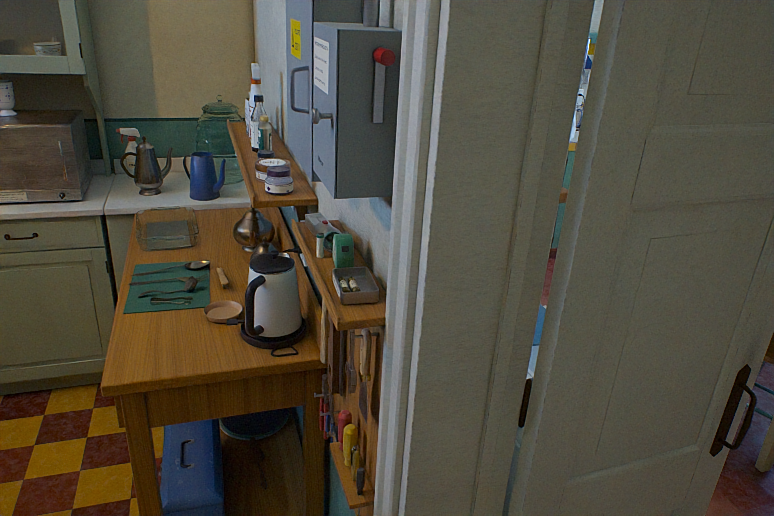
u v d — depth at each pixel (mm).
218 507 1790
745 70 844
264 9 2373
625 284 943
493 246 877
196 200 2578
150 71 2748
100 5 2584
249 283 1490
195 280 1841
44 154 2358
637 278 944
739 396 1173
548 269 4314
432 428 992
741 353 1119
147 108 2809
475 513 1097
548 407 988
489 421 1009
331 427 1439
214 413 1573
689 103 837
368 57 858
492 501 1116
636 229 903
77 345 2655
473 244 865
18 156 2333
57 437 2483
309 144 1149
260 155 1807
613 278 920
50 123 2359
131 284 1868
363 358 1069
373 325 980
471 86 764
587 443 1077
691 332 1044
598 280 908
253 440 2176
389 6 927
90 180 2693
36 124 2331
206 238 2253
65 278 2518
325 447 1801
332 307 985
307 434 1683
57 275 2503
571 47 784
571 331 933
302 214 1780
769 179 951
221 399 1562
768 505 2352
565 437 1037
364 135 904
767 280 1056
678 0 756
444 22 731
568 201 868
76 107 2718
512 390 1012
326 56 901
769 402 2978
